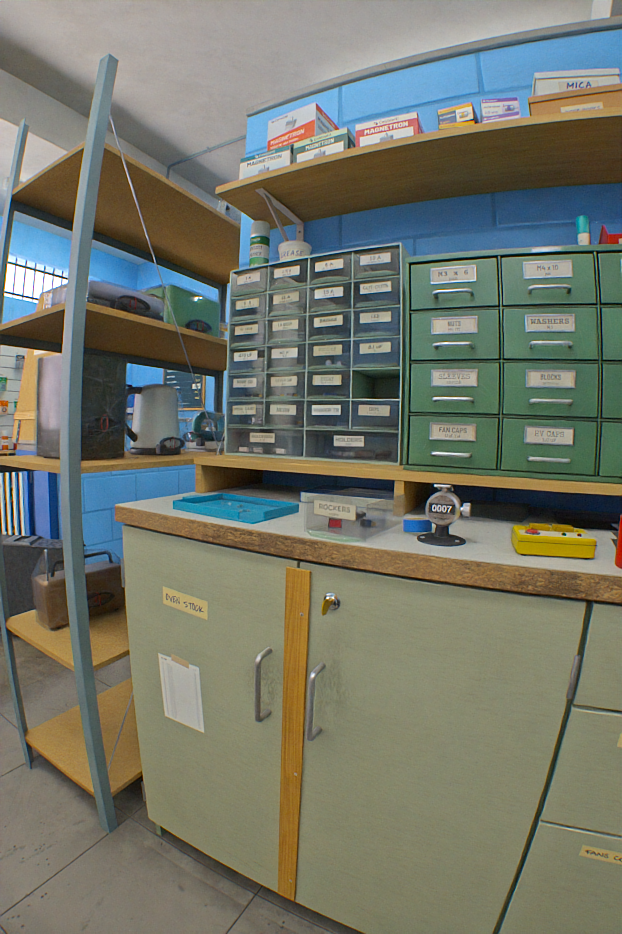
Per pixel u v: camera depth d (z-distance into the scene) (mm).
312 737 604
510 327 682
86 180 782
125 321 949
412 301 762
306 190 968
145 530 798
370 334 1033
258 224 1077
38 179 901
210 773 760
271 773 686
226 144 2389
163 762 827
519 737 488
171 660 785
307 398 998
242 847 735
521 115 845
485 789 508
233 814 739
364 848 602
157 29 1478
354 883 613
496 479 697
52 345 1155
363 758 600
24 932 583
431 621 547
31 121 1772
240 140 2377
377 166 846
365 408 919
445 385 741
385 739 581
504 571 492
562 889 445
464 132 699
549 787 468
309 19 1448
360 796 603
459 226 949
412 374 771
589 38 738
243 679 703
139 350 1331
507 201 887
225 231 1280
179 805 816
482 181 857
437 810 542
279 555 669
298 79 1835
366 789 598
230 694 719
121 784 936
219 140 2372
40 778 1027
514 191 877
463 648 526
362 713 599
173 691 790
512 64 837
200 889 752
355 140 864
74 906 664
